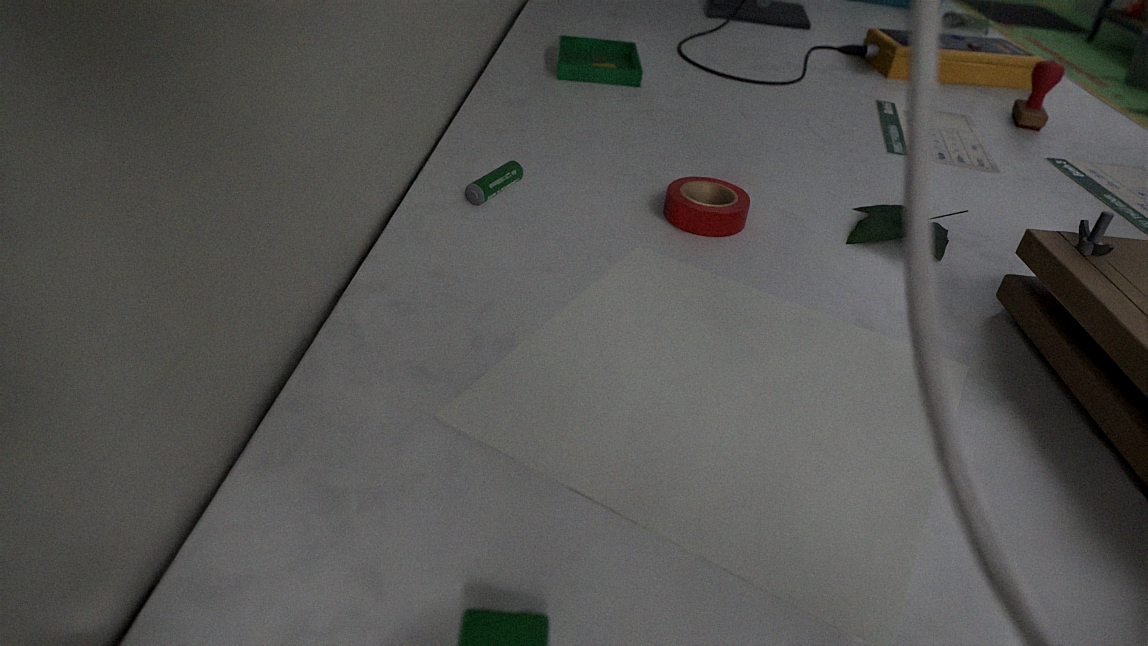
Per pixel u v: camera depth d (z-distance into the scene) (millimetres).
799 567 272
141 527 247
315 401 323
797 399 351
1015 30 5321
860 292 442
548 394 338
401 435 311
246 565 254
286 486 284
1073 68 4556
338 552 262
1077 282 371
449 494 288
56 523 205
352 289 396
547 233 466
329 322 370
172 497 264
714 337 387
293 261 343
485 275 419
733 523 286
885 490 308
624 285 420
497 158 553
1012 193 589
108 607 234
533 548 271
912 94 159
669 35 898
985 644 256
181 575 249
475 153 557
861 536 287
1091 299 361
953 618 263
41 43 179
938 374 156
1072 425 358
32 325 187
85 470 215
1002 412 361
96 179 204
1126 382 353
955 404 359
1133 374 331
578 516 285
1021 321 412
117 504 232
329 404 322
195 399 271
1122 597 278
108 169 208
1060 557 291
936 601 268
